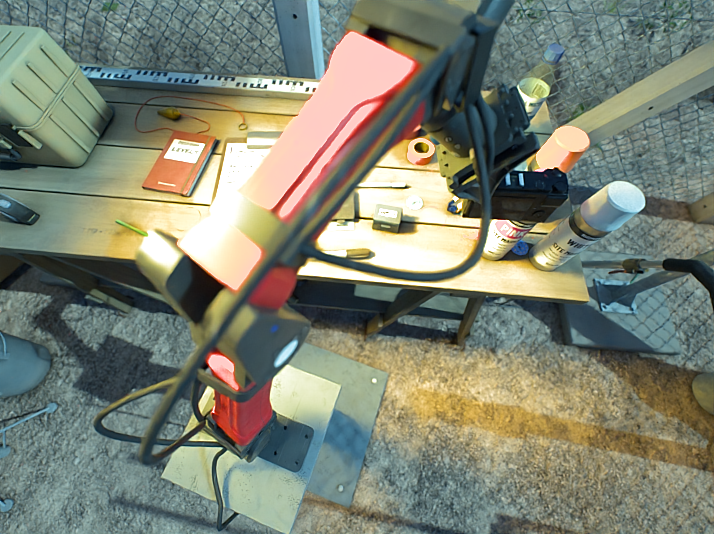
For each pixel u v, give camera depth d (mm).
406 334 1384
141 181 756
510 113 309
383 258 674
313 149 184
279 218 173
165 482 1154
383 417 1247
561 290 646
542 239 637
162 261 179
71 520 1107
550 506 1130
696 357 1349
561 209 729
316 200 146
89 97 759
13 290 1460
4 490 1142
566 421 1244
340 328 1394
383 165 781
